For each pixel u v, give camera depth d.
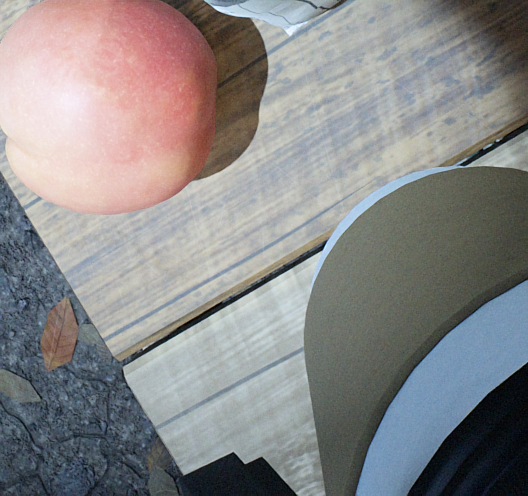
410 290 0.141
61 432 1.387
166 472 1.356
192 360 0.495
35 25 0.440
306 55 0.478
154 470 1.357
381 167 0.472
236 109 0.487
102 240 0.503
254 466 0.108
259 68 0.483
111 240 0.502
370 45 0.472
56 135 0.428
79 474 1.383
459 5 0.462
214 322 0.492
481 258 0.136
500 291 0.127
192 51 0.441
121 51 0.427
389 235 0.165
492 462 0.103
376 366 0.134
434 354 0.126
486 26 0.460
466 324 0.126
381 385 0.129
